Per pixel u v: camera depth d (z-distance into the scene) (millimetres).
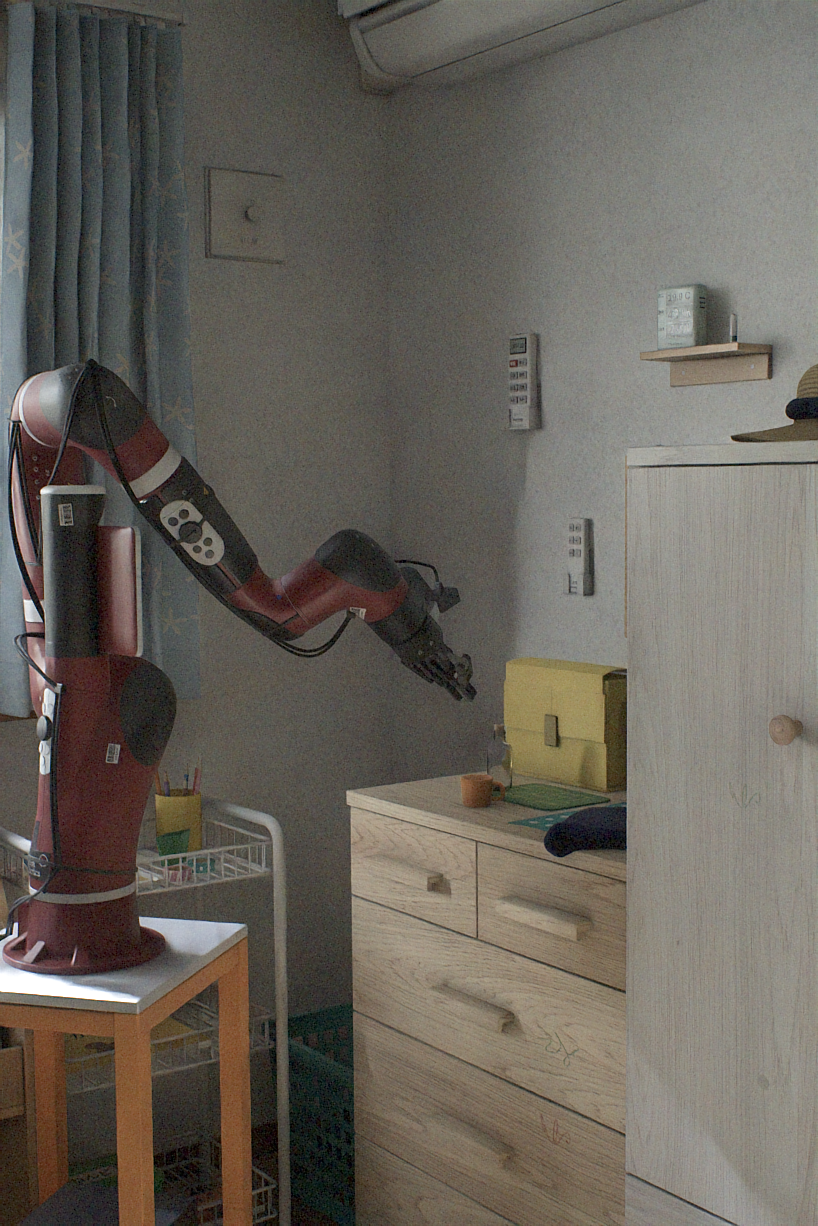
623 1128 2024
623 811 2221
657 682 1897
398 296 3155
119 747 2024
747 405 2436
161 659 2771
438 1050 2344
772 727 1716
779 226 2367
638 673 1922
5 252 2587
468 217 2963
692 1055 1880
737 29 2412
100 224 2630
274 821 2606
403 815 2376
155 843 2944
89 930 2017
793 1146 1760
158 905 2954
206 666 2986
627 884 1956
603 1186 2061
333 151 3087
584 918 2062
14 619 2631
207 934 2163
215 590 2181
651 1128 1943
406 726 3208
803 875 1730
